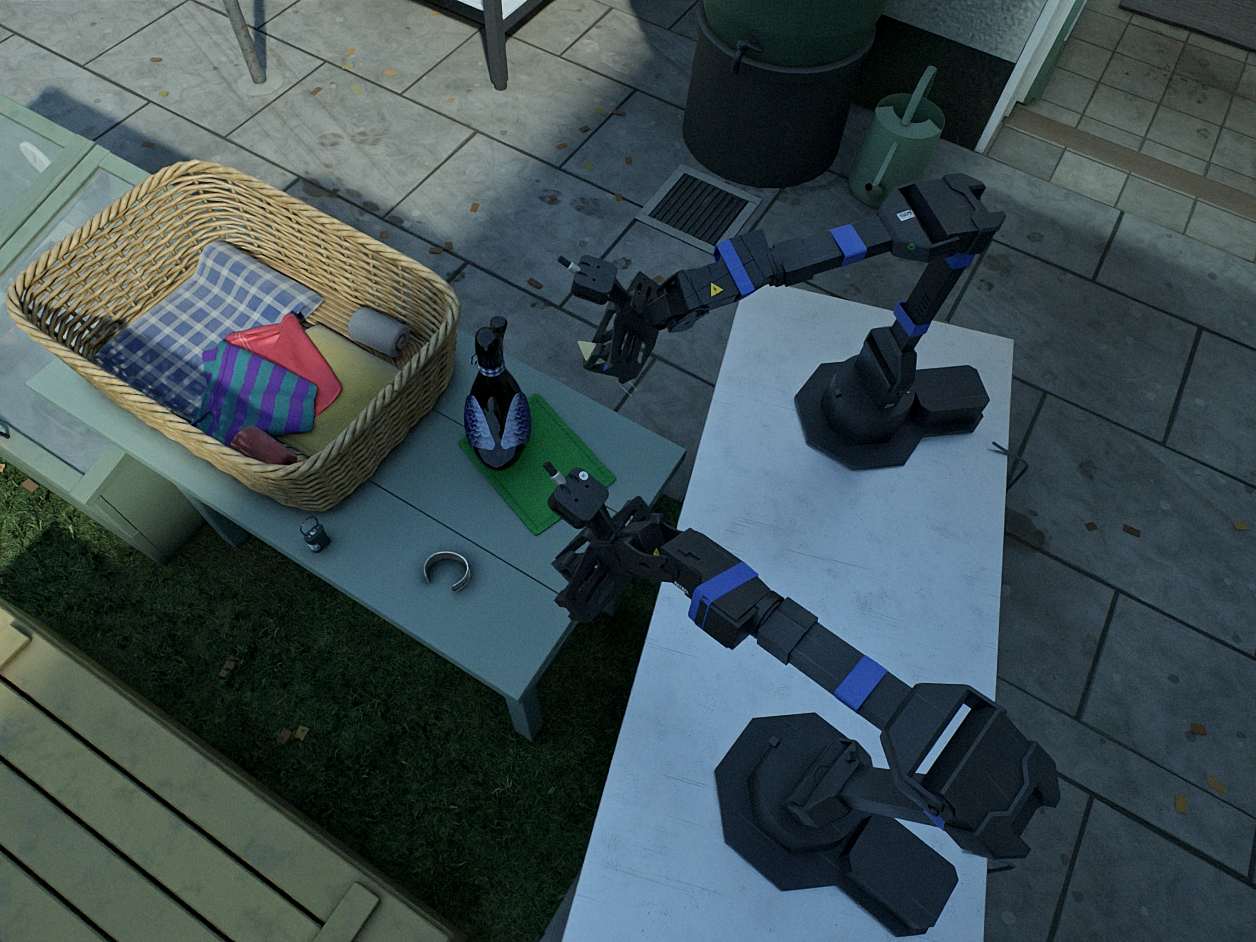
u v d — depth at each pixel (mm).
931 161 2595
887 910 976
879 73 2602
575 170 2505
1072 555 1922
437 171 2478
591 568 879
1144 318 2303
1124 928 1539
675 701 1106
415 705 1687
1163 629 1840
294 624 1761
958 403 1307
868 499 1274
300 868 1332
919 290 1113
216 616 1763
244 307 1361
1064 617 1843
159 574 1793
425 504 1225
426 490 1237
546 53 2789
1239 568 1924
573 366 2136
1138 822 1635
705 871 1004
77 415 1277
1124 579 1897
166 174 1316
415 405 1230
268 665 1715
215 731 1645
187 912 1297
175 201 1348
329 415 1274
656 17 2919
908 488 1287
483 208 2409
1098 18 3028
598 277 985
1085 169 2607
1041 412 2124
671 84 2735
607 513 849
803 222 2435
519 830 1577
